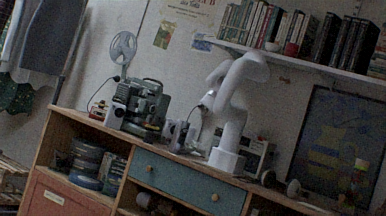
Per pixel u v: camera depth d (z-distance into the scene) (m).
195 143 2.882
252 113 2.852
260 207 2.452
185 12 3.182
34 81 3.441
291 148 2.707
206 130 2.984
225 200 2.428
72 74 3.593
